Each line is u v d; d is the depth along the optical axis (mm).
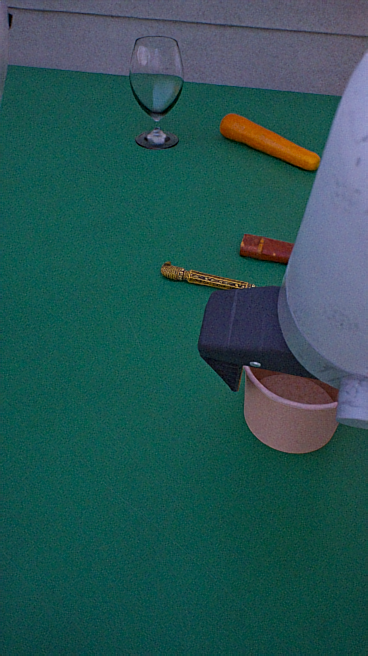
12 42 1159
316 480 414
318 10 1006
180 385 481
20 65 1187
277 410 397
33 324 536
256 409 418
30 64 1181
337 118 123
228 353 274
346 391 198
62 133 877
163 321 544
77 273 599
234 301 276
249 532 381
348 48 1042
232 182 768
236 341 266
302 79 1093
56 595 346
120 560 364
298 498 402
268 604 346
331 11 1003
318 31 1028
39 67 1182
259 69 1097
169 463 421
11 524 381
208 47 1089
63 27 1119
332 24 1016
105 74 1098
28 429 441
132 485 406
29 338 521
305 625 337
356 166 113
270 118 948
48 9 1097
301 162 789
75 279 591
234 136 850
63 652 322
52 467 416
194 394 474
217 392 476
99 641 327
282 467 421
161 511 391
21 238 648
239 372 336
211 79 1128
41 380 481
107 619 336
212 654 324
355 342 166
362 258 127
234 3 1026
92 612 339
